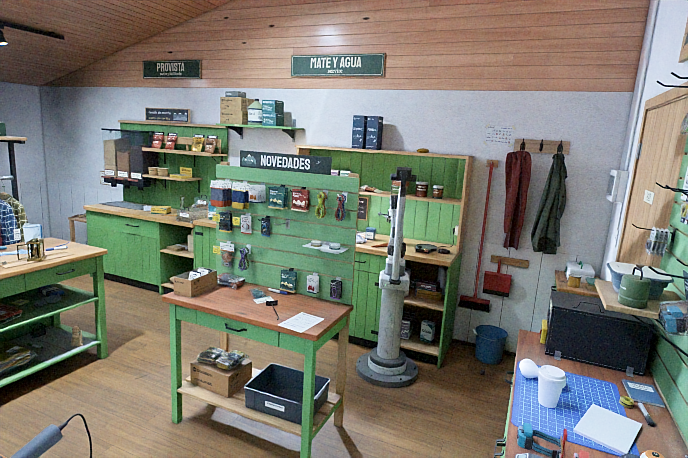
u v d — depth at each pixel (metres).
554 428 1.412
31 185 5.835
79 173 5.710
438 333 3.879
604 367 1.837
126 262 4.856
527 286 3.664
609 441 1.349
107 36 4.661
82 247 3.249
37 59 4.912
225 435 2.591
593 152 3.317
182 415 2.749
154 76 4.918
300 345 2.203
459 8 3.539
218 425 2.675
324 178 2.472
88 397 2.876
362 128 3.851
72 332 3.211
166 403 2.860
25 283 2.764
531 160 3.407
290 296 2.613
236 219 2.770
